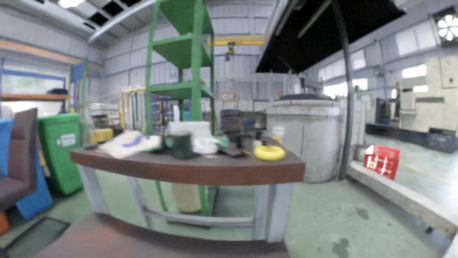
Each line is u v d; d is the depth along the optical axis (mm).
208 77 6109
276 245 242
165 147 270
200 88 662
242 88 6145
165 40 597
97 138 2791
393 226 400
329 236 567
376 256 293
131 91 3225
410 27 1856
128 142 309
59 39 2532
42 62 2029
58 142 655
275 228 245
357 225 565
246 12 5558
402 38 2467
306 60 2231
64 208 524
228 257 218
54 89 803
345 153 1153
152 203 962
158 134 4916
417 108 1646
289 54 2410
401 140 2263
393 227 393
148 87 631
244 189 1275
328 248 485
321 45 1644
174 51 721
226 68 6031
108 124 6273
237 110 5698
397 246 261
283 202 234
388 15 486
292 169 208
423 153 1169
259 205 466
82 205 663
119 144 299
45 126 519
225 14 5603
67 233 141
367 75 5278
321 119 1152
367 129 3790
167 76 6132
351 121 1093
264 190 456
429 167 722
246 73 6042
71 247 114
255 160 231
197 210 805
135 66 5924
